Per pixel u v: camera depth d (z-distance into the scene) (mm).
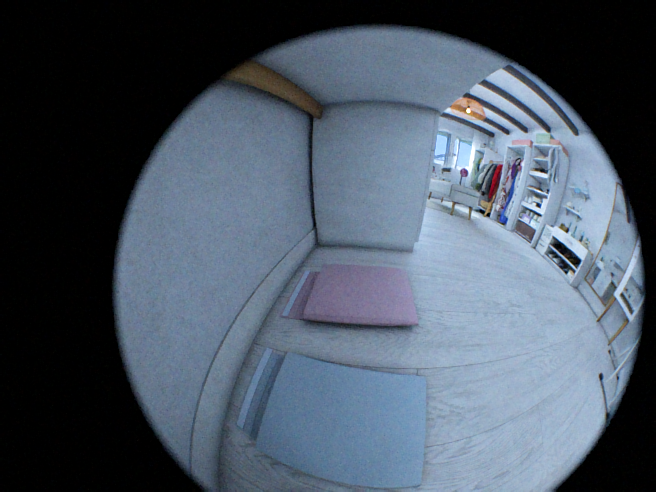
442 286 568
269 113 140
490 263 790
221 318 221
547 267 1057
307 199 572
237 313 277
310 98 186
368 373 279
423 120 325
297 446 145
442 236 1010
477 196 1488
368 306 415
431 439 198
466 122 1786
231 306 256
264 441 130
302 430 172
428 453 173
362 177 525
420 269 643
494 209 2202
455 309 480
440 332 408
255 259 336
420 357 350
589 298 606
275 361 297
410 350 364
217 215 171
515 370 297
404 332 404
